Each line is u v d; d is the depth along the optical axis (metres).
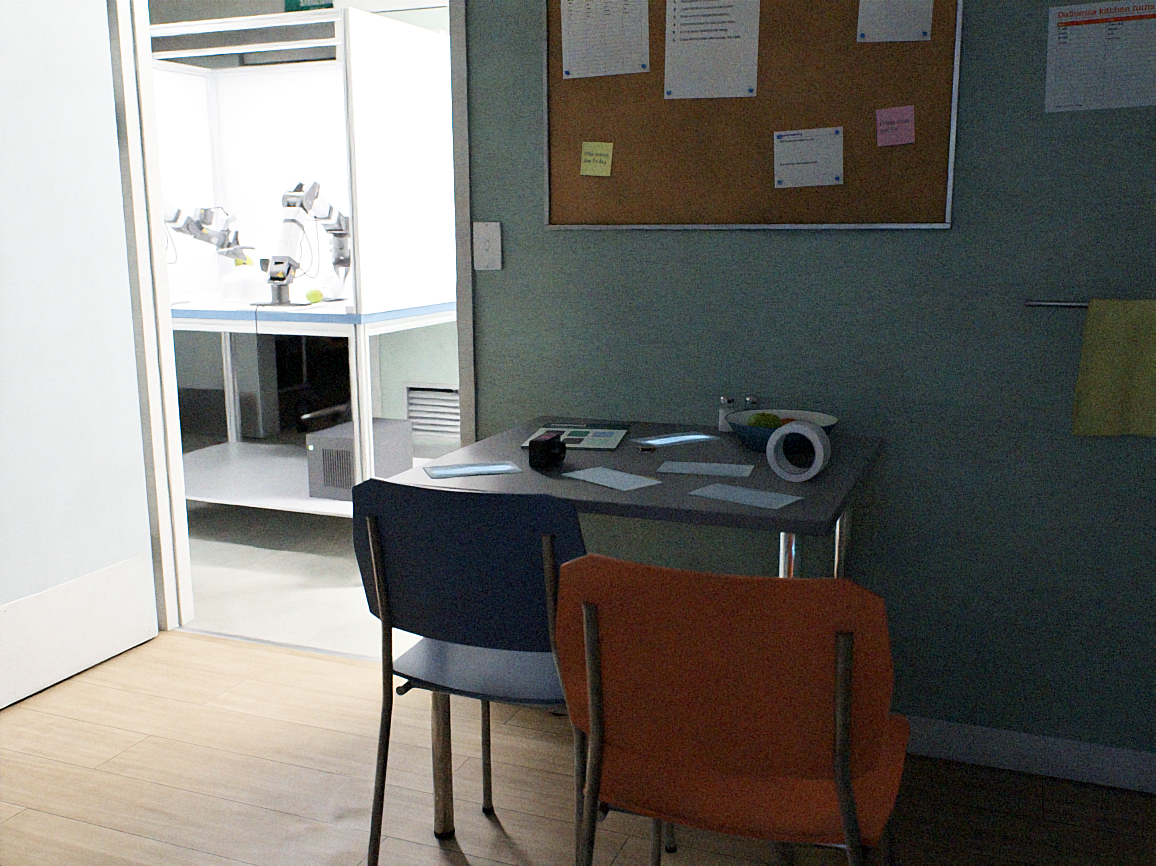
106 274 3.019
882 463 2.474
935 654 2.506
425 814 2.309
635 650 1.329
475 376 2.815
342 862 2.139
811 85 2.375
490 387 2.805
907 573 2.497
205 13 5.990
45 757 2.566
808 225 2.423
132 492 3.160
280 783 2.440
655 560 2.721
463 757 2.553
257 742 2.633
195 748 2.605
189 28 3.613
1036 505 2.368
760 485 2.002
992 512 2.405
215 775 2.477
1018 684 2.450
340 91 4.549
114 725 2.727
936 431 2.418
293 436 6.363
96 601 3.064
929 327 2.385
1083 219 2.237
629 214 2.576
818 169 2.398
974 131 2.283
